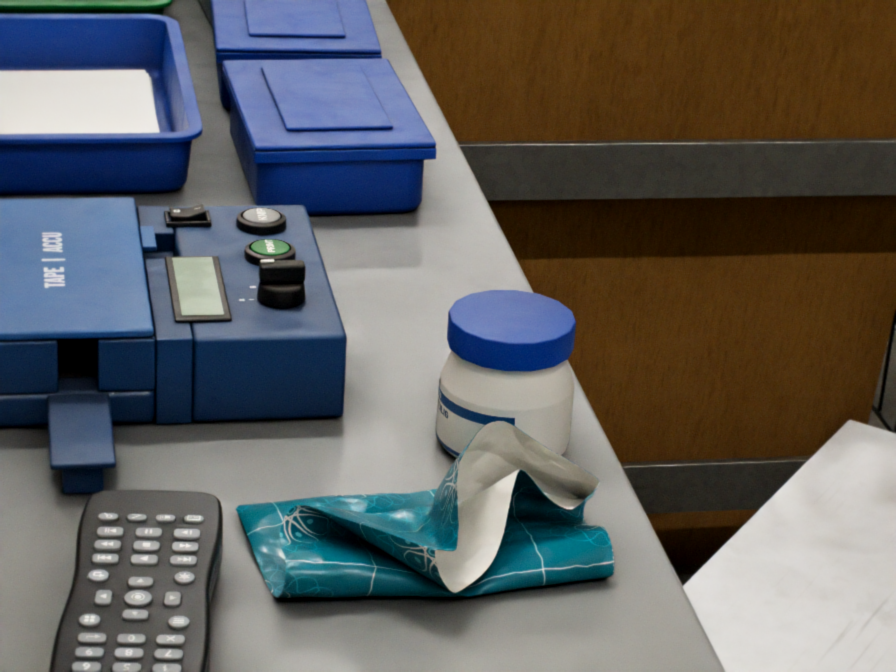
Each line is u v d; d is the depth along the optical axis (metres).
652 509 2.435
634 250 2.399
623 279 2.418
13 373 1.152
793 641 1.388
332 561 1.030
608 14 2.229
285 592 1.024
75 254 1.234
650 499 2.429
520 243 2.369
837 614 1.419
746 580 1.450
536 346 1.128
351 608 1.034
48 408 1.147
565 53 2.246
